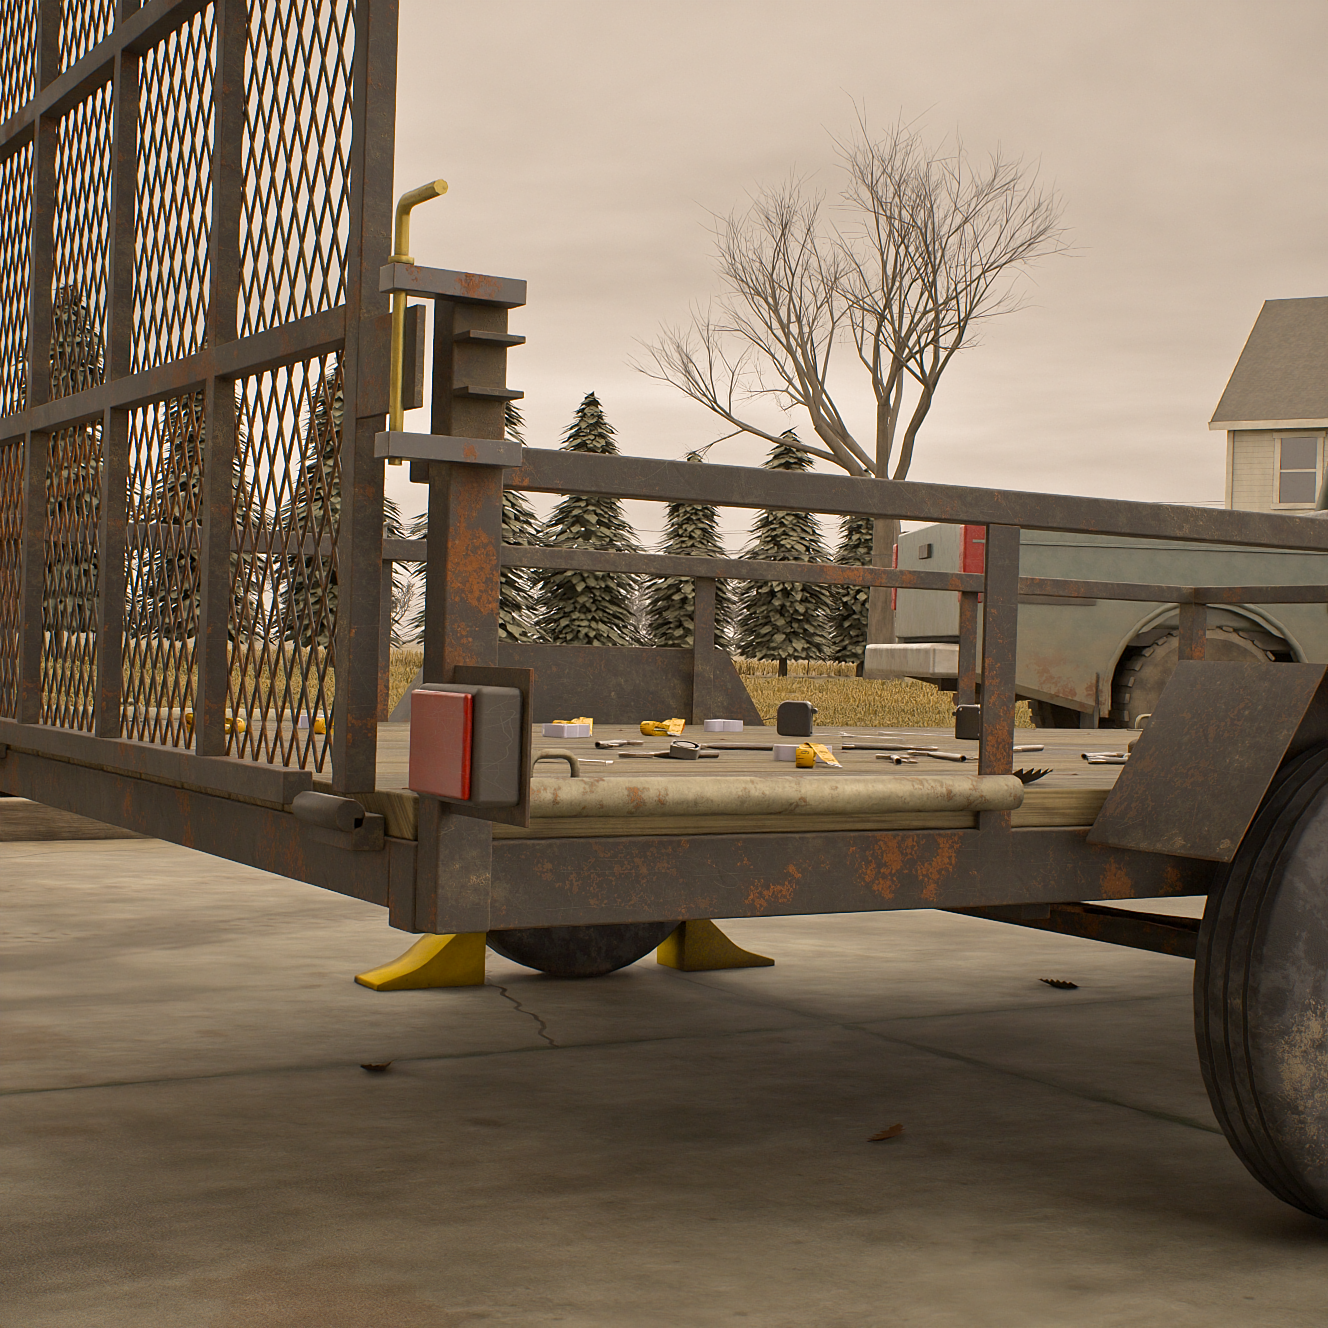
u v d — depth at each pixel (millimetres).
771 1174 2276
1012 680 2013
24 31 2774
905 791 1896
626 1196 2166
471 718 1526
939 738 3370
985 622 1995
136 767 2183
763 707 18800
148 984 3394
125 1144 2320
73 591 2494
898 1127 2488
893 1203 2170
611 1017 3223
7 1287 1800
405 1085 2678
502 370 1668
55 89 2530
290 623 47179
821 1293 1856
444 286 1606
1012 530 2009
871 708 19021
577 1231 2030
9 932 3935
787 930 4310
